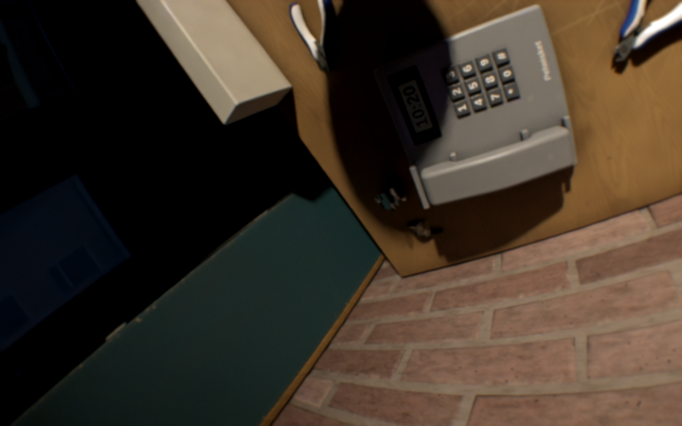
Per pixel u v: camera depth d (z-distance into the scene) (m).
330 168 0.526
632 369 0.162
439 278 0.489
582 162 0.296
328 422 0.344
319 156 0.525
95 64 1.853
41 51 1.617
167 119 2.153
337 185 0.538
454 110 0.308
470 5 0.279
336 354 0.483
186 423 0.328
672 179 0.236
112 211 1.685
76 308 1.366
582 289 0.265
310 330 0.509
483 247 0.438
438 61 0.289
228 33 0.417
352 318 0.563
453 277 0.463
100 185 1.677
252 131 1.971
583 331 0.226
